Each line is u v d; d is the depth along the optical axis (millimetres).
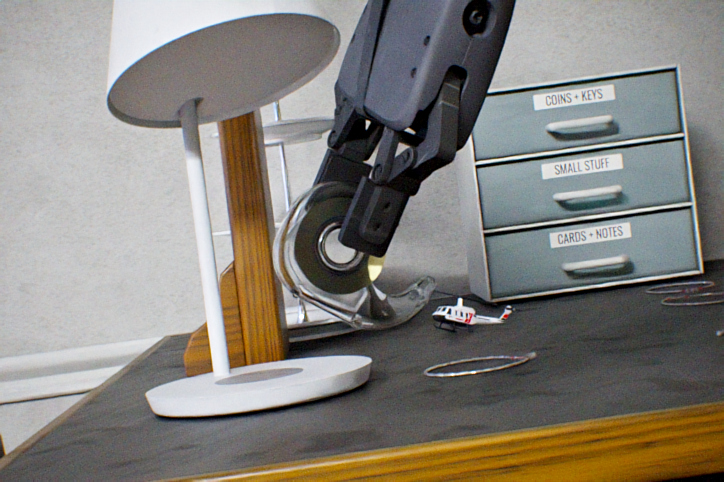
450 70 704
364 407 918
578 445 744
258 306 1220
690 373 871
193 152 1086
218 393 966
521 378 953
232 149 1216
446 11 690
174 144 1801
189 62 1001
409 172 714
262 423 909
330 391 976
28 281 1802
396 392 969
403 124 702
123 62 967
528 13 1804
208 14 941
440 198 1809
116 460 840
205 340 1237
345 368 1011
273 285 1222
